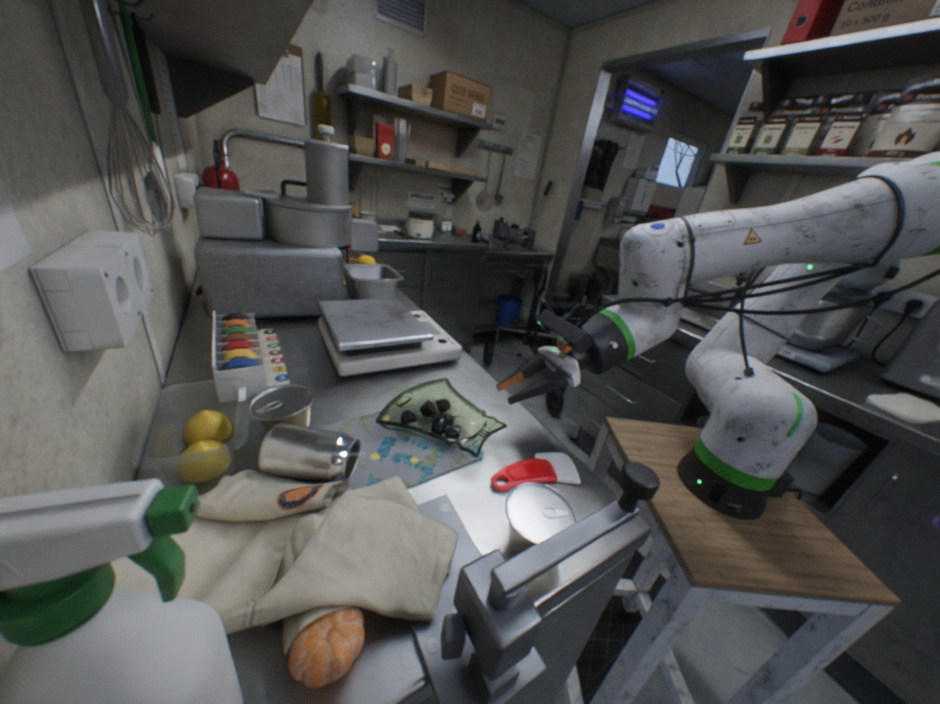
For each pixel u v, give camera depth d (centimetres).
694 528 61.3
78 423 33.7
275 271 81.8
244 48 81.2
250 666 30.0
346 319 75.9
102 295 32.2
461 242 224.8
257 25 63.2
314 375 69.8
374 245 100.4
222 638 23.0
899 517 95.5
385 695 29.7
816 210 47.4
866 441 141.8
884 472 96.9
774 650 119.2
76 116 42.0
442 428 56.7
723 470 64.4
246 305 81.8
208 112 168.6
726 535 61.0
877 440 139.3
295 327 87.0
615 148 295.5
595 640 112.7
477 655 28.4
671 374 144.0
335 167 85.7
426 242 208.2
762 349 71.2
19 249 28.3
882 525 98.3
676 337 138.3
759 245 48.9
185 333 76.4
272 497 39.5
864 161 118.7
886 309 134.4
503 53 226.1
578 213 307.6
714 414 67.1
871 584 57.0
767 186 160.5
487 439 60.6
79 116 42.8
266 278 81.4
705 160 383.1
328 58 182.6
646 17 198.3
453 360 84.4
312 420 58.1
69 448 31.8
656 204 373.0
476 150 244.8
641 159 332.0
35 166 32.3
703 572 54.0
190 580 33.5
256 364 60.9
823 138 136.3
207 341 74.9
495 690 28.7
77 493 15.3
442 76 194.5
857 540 102.9
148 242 64.1
